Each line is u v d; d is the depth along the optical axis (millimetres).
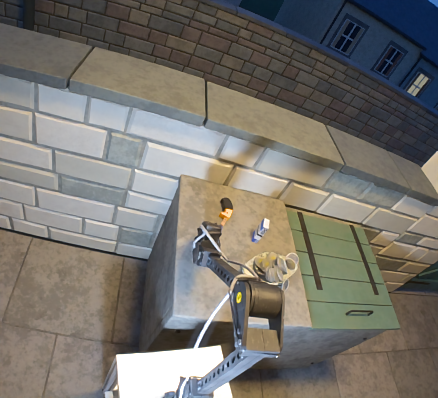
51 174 1386
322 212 1677
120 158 1336
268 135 1282
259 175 1451
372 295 1370
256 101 1475
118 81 1124
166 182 1458
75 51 1172
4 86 1031
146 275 1835
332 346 1450
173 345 1259
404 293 2711
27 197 1484
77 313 1550
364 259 1526
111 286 1741
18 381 1204
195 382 706
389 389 1909
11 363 1241
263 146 1334
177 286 1023
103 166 1364
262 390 1637
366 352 2079
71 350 1406
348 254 1508
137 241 1800
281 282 1160
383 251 2051
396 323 1300
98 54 1217
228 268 752
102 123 1197
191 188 1374
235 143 1310
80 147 1276
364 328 1212
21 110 1125
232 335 1179
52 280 1612
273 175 1471
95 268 1776
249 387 1621
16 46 1043
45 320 1449
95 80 1072
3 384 1171
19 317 1398
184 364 912
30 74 988
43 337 1388
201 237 965
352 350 2048
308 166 1421
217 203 1373
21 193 1461
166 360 900
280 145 1299
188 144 1301
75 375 1331
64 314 1515
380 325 1256
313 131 1499
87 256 1806
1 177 1386
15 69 966
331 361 1927
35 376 1250
